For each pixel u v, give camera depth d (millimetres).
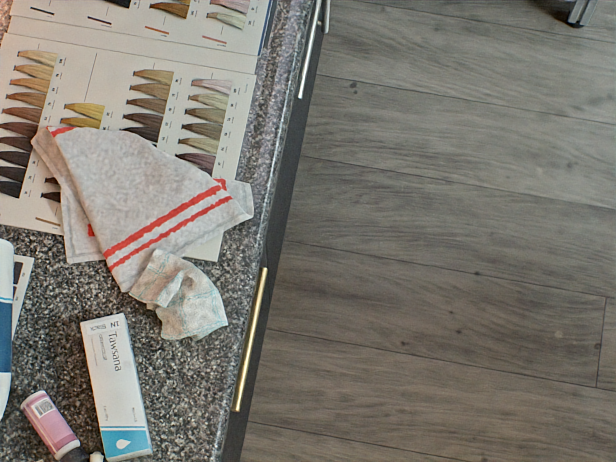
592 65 2731
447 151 2669
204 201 1636
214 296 1594
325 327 2553
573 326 2554
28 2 1747
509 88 2714
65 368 1596
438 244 2607
